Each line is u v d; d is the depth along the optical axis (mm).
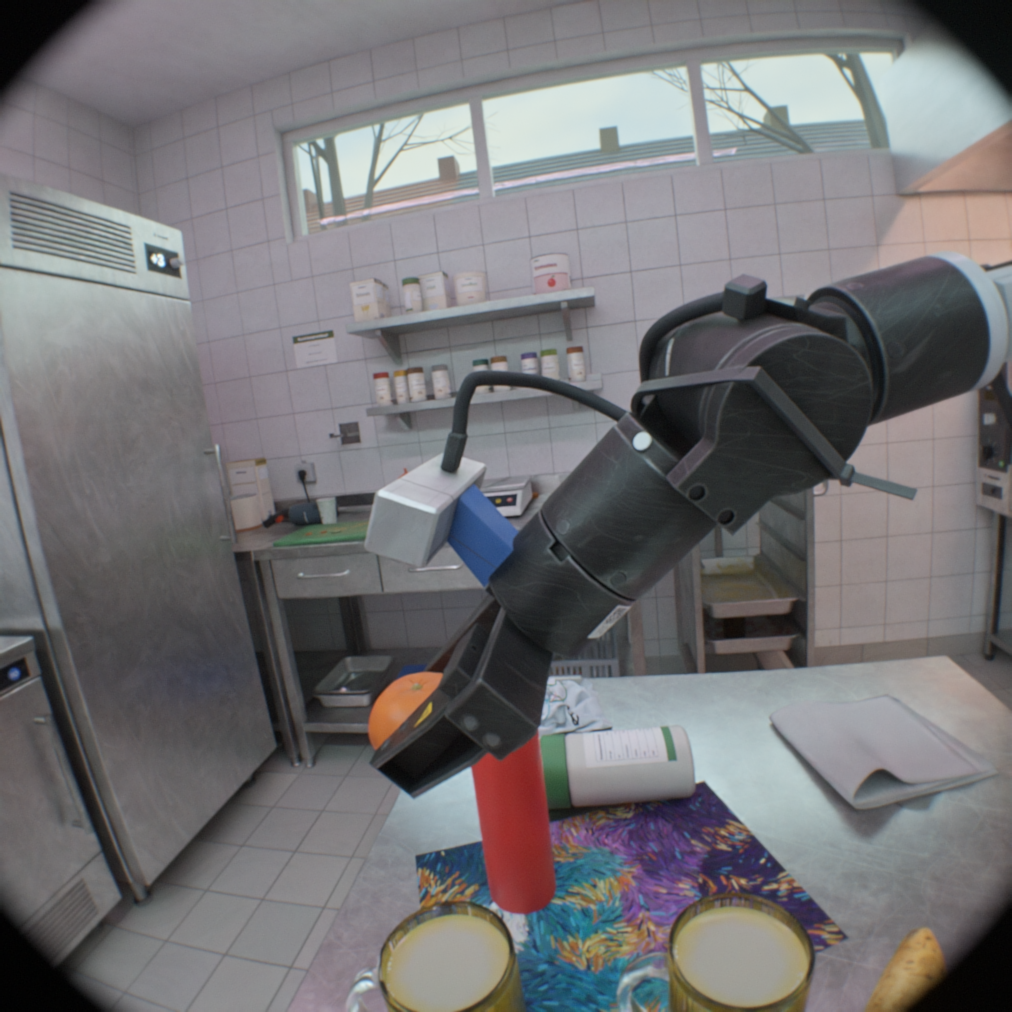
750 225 2154
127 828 1355
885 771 508
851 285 195
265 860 1653
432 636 2712
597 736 542
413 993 280
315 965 387
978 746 520
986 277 182
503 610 235
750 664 2471
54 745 1214
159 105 2368
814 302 215
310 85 2329
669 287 2251
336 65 2295
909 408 200
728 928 298
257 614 2050
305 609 2803
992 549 2156
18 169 1875
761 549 2318
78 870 1252
